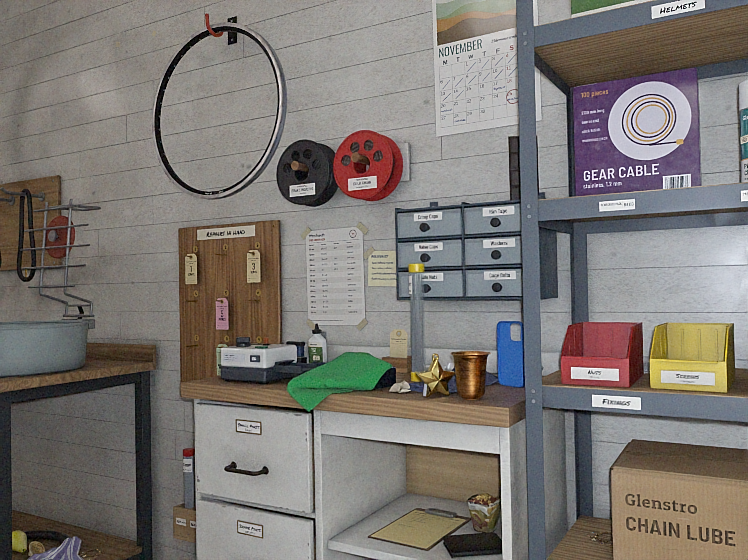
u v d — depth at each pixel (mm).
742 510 1183
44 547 2340
